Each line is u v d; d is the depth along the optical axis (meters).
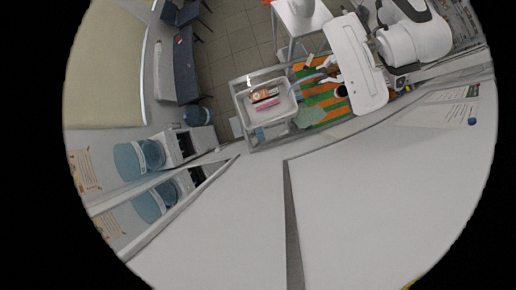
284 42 1.773
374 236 0.070
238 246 0.117
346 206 0.138
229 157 0.757
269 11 1.797
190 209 0.228
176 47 1.340
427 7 0.072
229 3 1.814
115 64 0.499
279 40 1.775
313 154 0.397
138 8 0.644
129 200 0.204
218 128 1.737
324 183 0.220
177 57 1.333
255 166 0.490
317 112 0.732
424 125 0.209
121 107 0.588
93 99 0.254
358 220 0.104
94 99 0.266
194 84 1.317
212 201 0.267
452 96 0.199
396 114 0.410
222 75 1.763
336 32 0.213
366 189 0.152
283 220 0.164
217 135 1.734
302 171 0.306
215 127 1.738
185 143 1.154
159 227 0.122
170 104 1.360
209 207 0.238
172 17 1.191
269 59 1.765
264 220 0.174
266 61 1.765
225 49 1.777
